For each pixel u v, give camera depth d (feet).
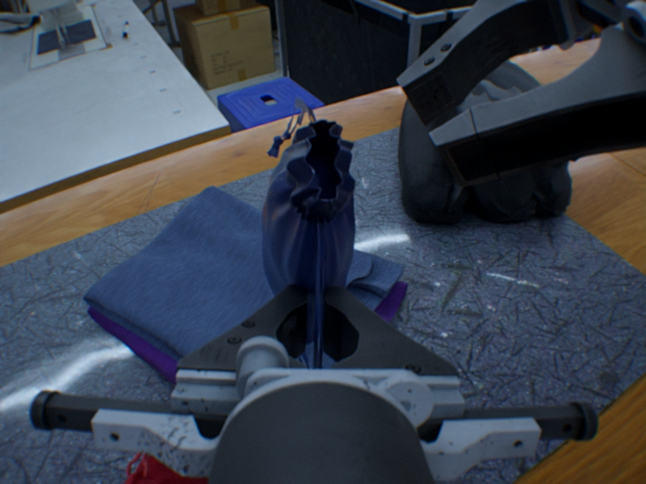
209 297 1.229
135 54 2.850
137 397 1.078
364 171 1.729
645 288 1.253
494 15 0.594
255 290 1.246
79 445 0.984
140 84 2.467
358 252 1.313
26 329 1.236
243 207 1.476
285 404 0.321
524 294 1.265
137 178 1.774
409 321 1.218
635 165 1.724
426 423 0.414
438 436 0.419
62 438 0.996
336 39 4.690
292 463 0.259
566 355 1.111
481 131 0.483
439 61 0.605
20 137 2.116
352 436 0.284
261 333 0.527
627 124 0.459
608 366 1.078
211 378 0.431
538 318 1.202
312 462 0.258
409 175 1.493
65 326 1.242
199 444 0.368
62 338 1.211
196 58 7.849
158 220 1.570
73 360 1.158
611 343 1.126
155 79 2.504
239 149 1.891
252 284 1.261
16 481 0.913
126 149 1.946
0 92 2.605
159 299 1.172
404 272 1.348
